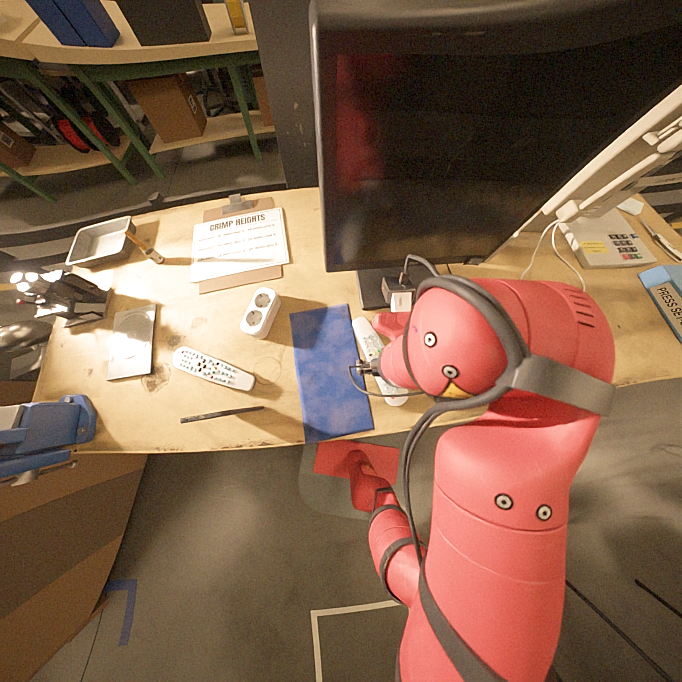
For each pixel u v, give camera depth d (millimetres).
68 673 774
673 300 455
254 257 513
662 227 571
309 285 492
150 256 477
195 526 949
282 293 487
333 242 327
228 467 1040
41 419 319
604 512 936
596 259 501
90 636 800
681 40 137
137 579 862
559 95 149
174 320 468
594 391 69
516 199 258
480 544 82
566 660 776
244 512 976
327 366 433
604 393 70
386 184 232
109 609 825
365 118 164
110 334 459
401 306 279
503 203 265
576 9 116
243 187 1081
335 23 110
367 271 485
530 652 71
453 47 123
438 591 97
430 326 94
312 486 761
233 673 762
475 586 81
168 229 554
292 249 524
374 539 301
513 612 72
